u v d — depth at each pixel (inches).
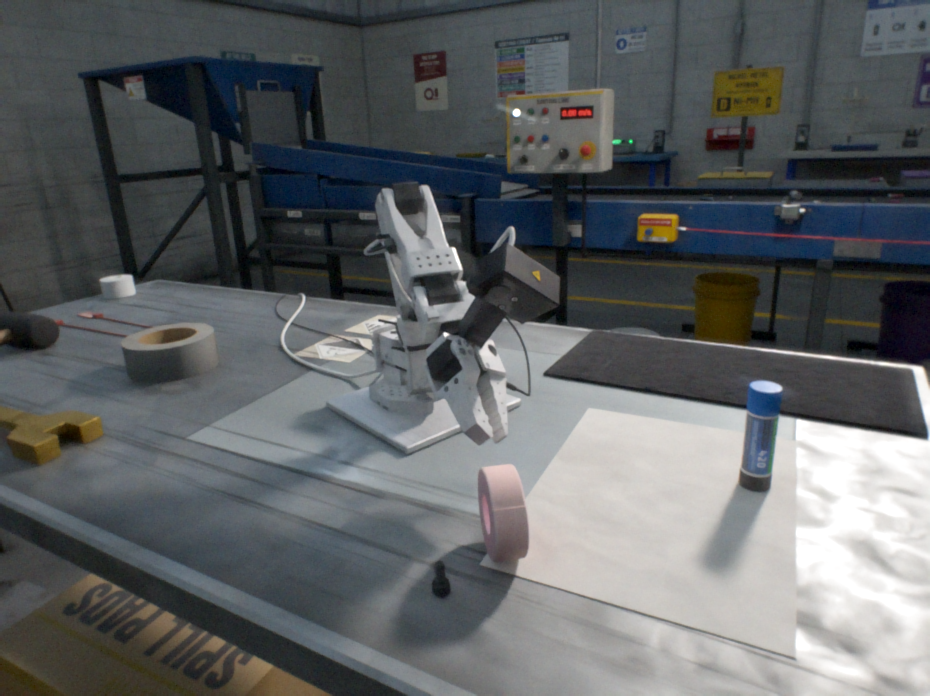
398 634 16.23
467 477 23.31
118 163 194.39
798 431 25.45
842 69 202.58
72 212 184.13
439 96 275.10
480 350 22.18
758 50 212.30
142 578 19.59
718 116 119.73
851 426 25.63
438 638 16.04
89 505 22.75
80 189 185.35
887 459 23.11
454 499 21.98
